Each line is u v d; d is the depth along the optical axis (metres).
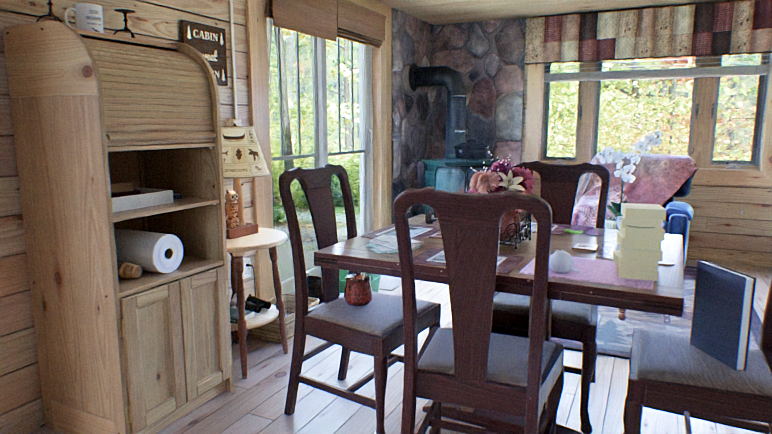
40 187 2.017
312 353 2.305
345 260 1.856
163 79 2.091
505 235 1.990
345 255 1.855
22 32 1.927
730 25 4.474
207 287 2.324
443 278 1.696
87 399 2.077
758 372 1.635
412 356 1.646
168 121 2.111
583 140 5.252
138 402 2.027
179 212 2.480
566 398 2.437
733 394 1.556
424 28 5.426
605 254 1.840
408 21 5.074
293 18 3.416
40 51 1.900
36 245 2.077
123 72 1.935
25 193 2.051
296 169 2.192
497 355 1.762
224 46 2.962
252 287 3.362
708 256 4.872
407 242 1.566
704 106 4.786
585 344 2.101
